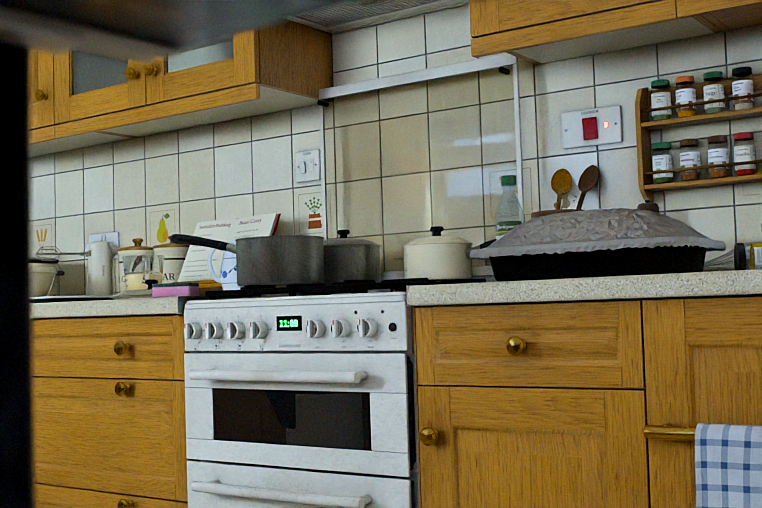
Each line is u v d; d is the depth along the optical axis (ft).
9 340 0.849
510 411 5.832
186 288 7.473
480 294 5.891
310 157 9.101
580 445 5.597
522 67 7.938
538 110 7.848
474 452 5.965
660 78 7.292
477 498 5.945
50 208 11.294
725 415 5.129
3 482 0.850
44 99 9.741
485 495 5.915
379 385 6.298
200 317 7.225
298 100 8.932
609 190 7.496
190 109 8.599
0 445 0.854
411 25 8.552
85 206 10.942
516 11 6.822
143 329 7.629
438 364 6.123
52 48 0.847
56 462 8.229
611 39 7.172
